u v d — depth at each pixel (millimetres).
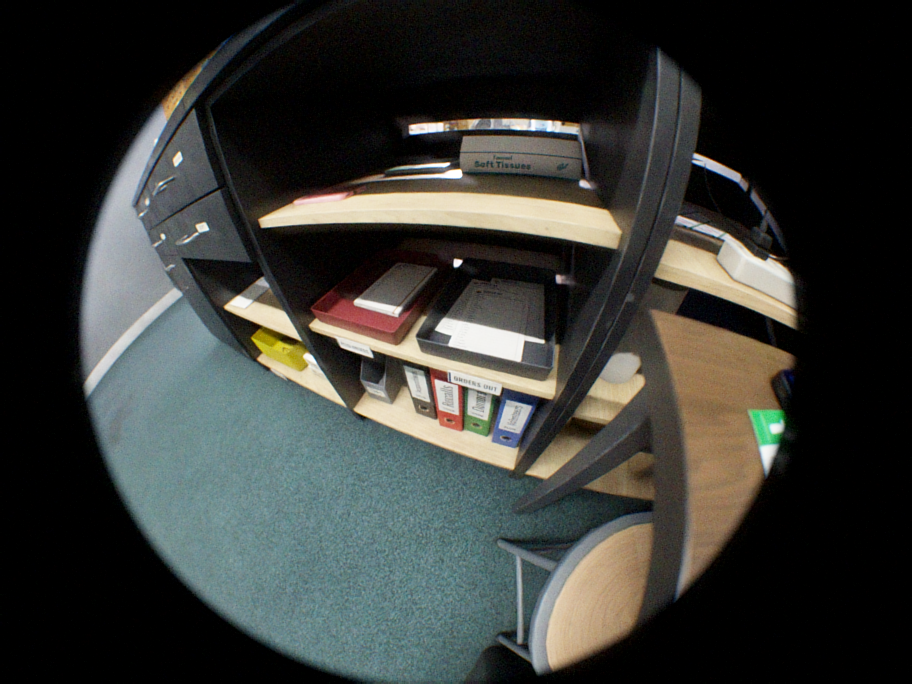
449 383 559
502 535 578
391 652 329
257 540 550
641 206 150
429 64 324
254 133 303
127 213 1178
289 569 496
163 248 697
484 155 389
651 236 160
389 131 642
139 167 1105
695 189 437
